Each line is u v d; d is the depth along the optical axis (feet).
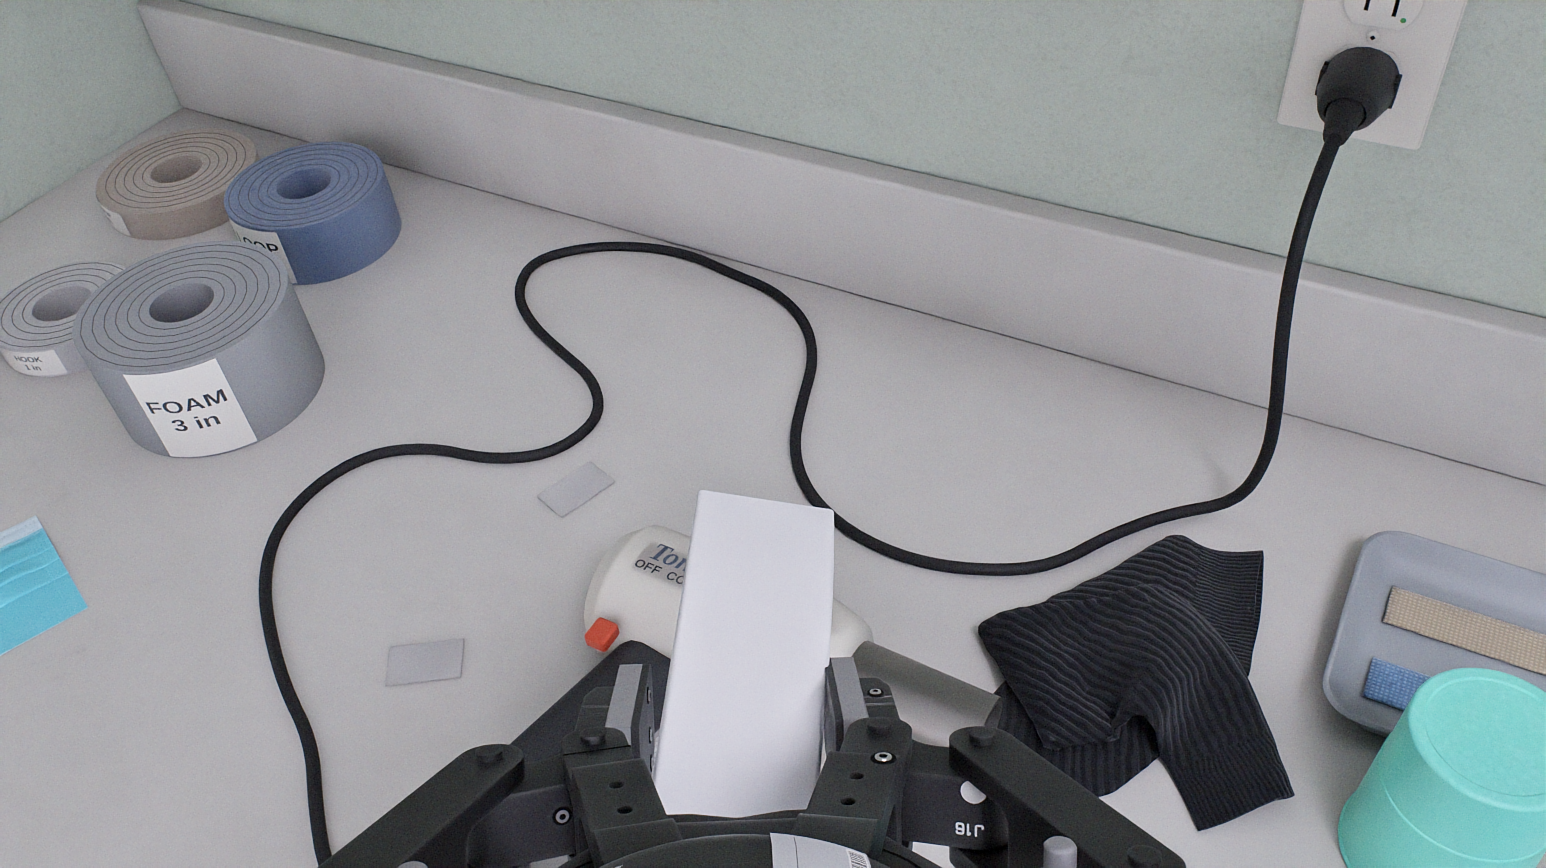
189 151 3.410
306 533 2.493
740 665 0.894
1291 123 2.188
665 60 2.807
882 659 1.952
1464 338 2.235
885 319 2.832
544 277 3.033
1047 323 2.676
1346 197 2.245
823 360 2.749
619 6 2.770
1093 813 0.677
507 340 2.874
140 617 2.370
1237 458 2.460
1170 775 1.992
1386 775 1.737
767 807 0.845
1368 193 2.220
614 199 3.085
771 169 2.771
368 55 3.206
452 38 3.093
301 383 2.728
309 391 2.760
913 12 2.425
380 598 2.362
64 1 3.359
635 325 2.880
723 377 2.733
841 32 2.534
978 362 2.709
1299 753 2.003
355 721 2.172
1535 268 2.163
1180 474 2.440
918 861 0.640
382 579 2.394
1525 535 2.278
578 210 3.177
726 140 2.800
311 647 2.292
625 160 2.976
